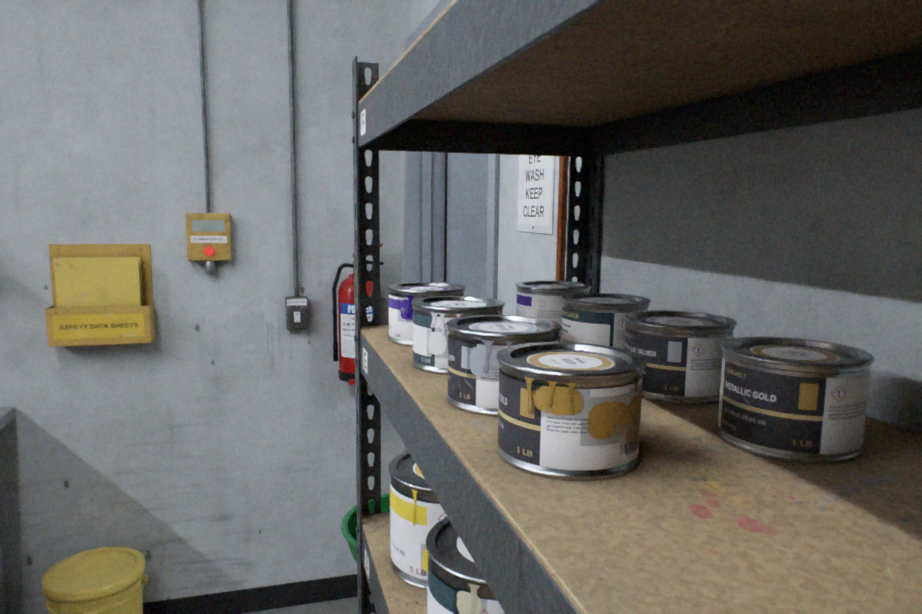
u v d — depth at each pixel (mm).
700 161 819
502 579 402
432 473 568
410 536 851
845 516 394
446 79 489
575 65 607
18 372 2335
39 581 2450
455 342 592
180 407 2498
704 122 789
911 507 407
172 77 2336
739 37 503
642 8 433
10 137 2230
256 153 2445
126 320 2323
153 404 2471
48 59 2228
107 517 2483
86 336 2296
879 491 430
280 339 2562
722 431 527
